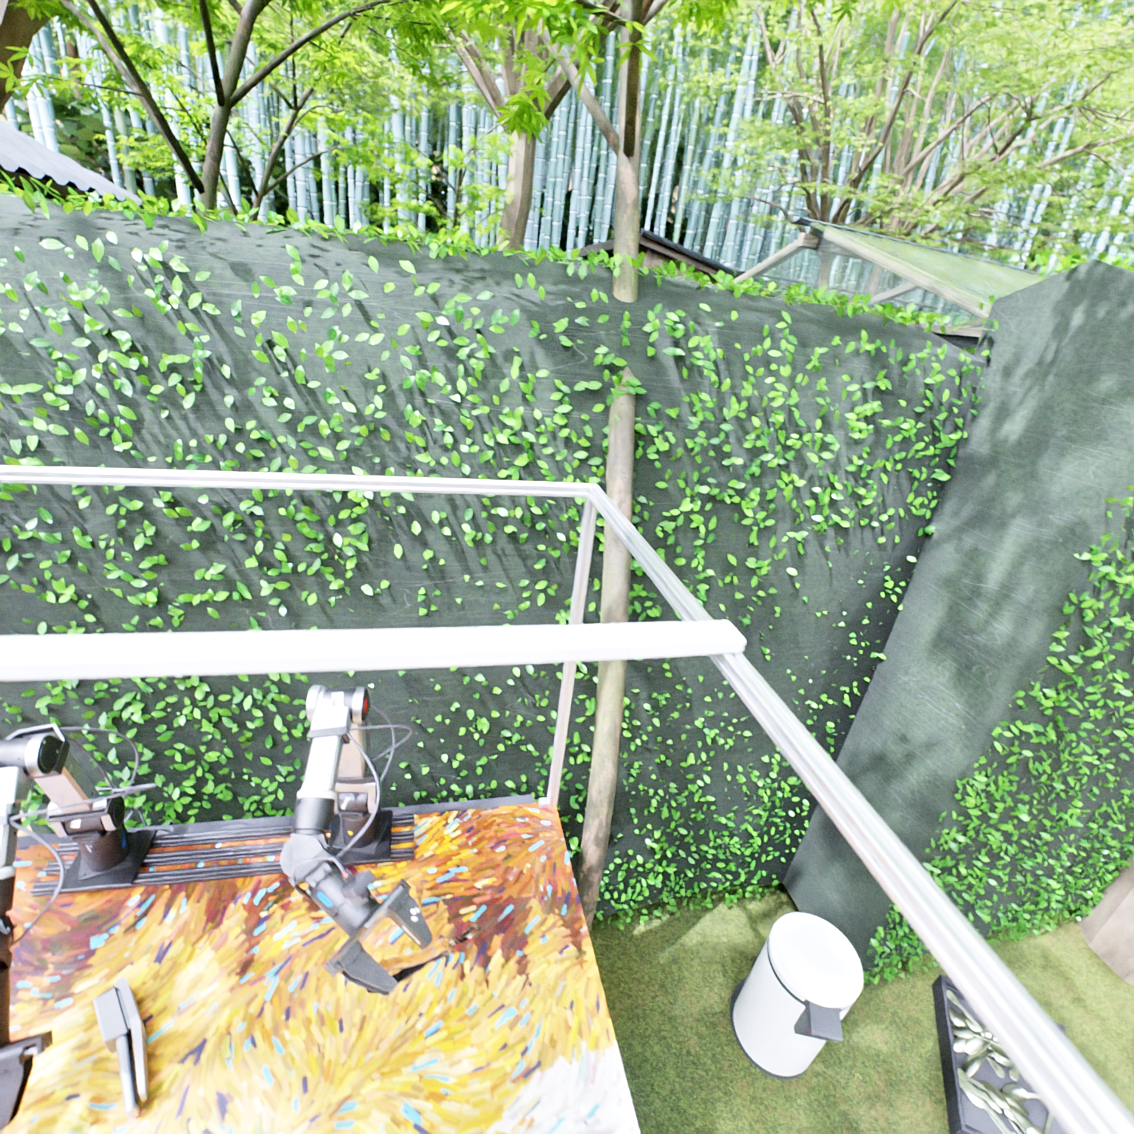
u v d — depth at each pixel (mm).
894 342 1179
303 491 1030
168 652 413
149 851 1093
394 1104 784
